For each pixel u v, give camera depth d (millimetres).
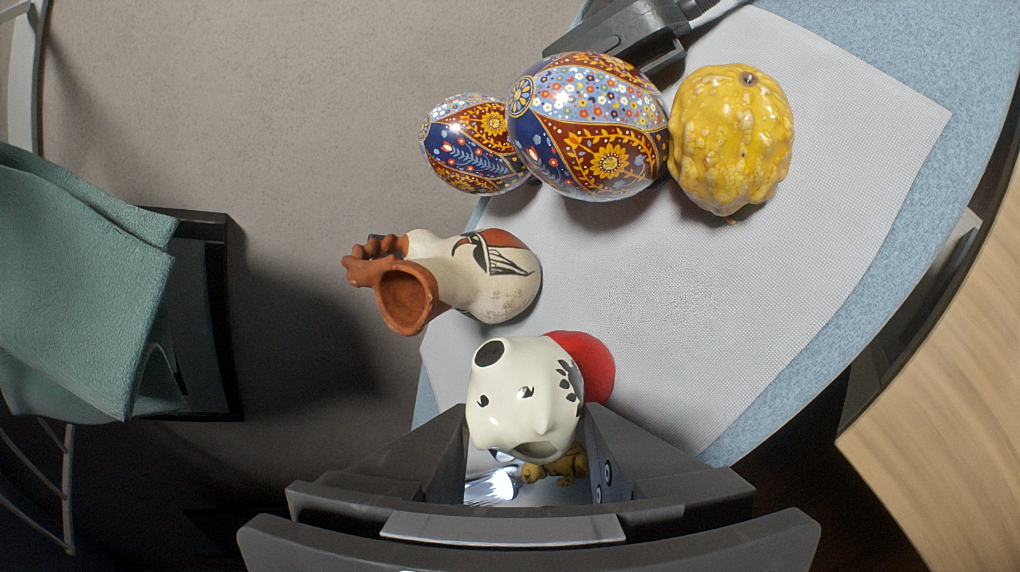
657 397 216
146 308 185
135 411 217
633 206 241
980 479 66
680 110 152
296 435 743
